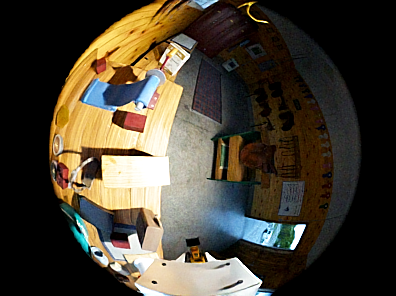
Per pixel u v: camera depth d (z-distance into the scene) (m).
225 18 0.664
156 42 0.668
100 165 0.186
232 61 2.345
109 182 0.157
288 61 1.559
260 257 1.159
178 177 1.320
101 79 0.153
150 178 0.239
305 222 1.032
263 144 1.114
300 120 1.831
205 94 1.866
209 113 1.876
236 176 1.317
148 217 0.218
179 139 1.395
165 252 0.892
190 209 1.370
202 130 1.709
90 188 0.140
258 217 2.199
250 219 2.887
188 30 1.159
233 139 1.510
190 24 0.972
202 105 1.772
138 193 0.273
